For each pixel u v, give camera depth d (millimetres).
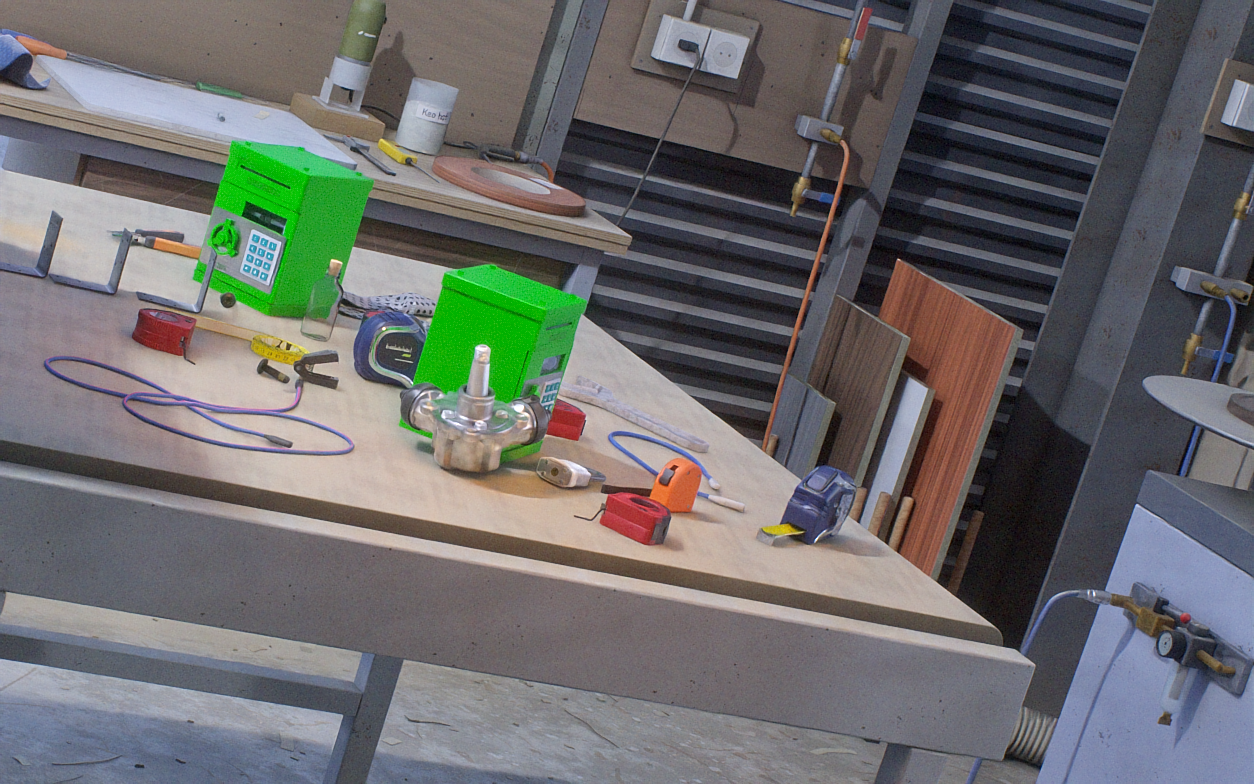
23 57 5743
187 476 3459
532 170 6530
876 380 6714
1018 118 7076
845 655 3700
